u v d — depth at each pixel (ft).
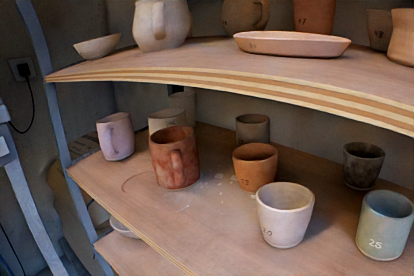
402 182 2.015
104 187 1.712
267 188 1.300
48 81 1.460
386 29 1.071
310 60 0.715
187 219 1.462
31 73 2.620
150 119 1.800
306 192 1.284
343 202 1.594
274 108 2.373
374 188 1.715
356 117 0.472
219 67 0.615
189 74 0.655
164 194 1.639
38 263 3.763
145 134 2.389
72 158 2.824
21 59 2.466
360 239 1.264
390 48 0.850
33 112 2.830
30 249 3.566
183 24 1.145
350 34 1.672
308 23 1.289
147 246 2.448
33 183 3.316
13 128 2.743
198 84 0.653
